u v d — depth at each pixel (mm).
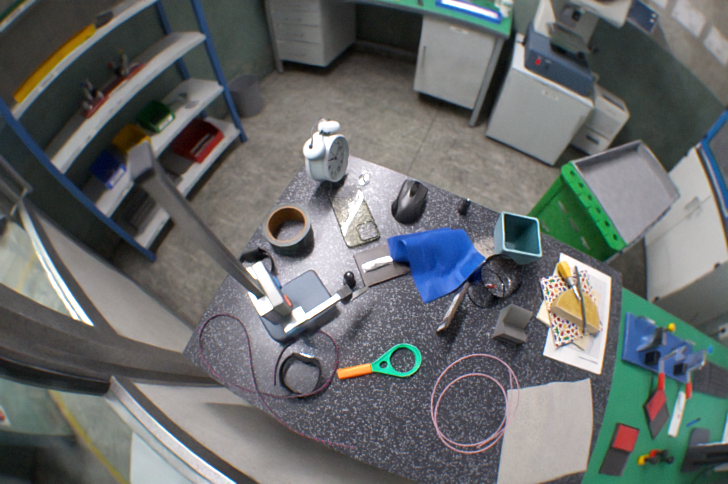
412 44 2230
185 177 1579
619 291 550
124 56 904
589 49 1175
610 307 533
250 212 1625
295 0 1618
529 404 446
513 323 499
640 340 539
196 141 1723
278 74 2311
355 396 468
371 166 705
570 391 449
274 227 611
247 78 1922
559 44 1201
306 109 2054
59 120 827
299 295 518
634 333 550
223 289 554
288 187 674
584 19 1149
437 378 482
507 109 1654
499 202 1682
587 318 485
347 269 581
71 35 657
